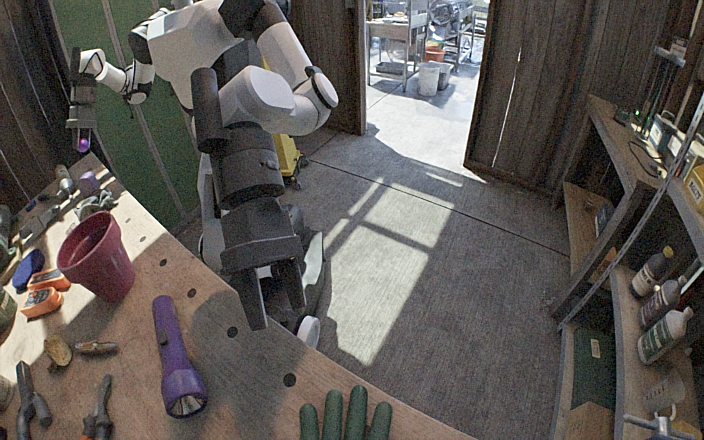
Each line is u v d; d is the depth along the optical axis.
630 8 0.890
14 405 0.217
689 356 0.454
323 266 1.460
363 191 2.038
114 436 0.245
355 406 0.283
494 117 1.914
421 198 1.962
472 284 1.421
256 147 0.298
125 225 0.563
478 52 5.878
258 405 0.305
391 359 1.172
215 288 0.435
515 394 0.982
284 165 2.000
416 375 1.109
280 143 1.901
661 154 0.787
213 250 0.851
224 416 0.292
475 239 1.650
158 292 0.428
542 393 0.956
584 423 0.652
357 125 2.715
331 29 2.224
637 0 0.831
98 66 0.567
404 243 1.663
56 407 0.246
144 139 1.383
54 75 0.975
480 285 1.411
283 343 0.367
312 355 0.354
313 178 2.187
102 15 0.885
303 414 0.279
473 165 2.171
